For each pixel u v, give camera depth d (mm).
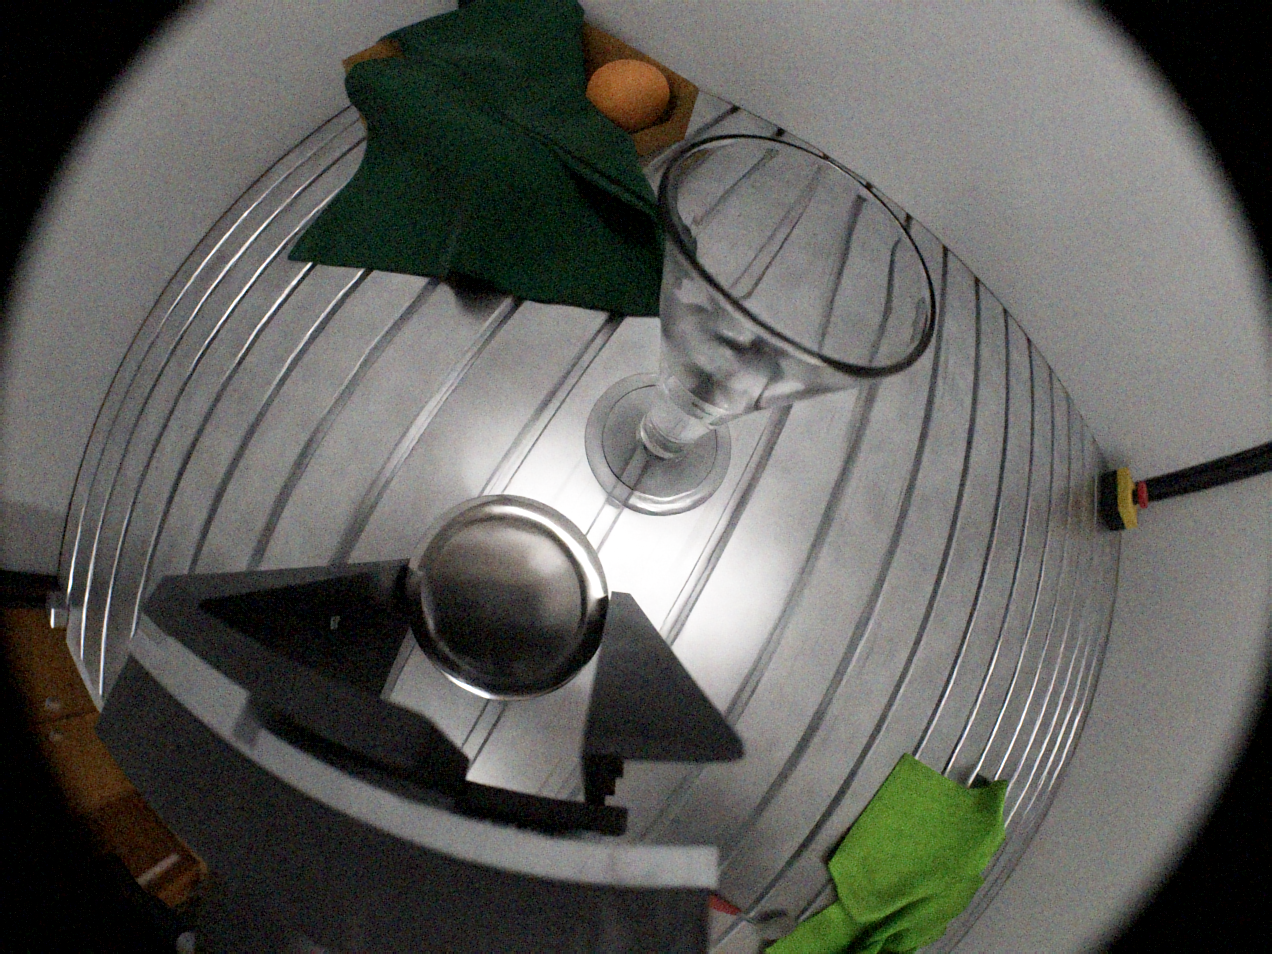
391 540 187
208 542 159
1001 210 239
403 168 205
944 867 155
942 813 200
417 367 206
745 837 183
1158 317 150
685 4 208
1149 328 170
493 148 169
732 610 209
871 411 252
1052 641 255
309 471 184
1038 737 233
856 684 212
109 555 124
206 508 163
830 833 189
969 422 283
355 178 219
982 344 300
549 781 175
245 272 194
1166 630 180
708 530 216
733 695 200
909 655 230
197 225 172
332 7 108
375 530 186
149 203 98
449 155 173
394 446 196
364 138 238
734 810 186
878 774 202
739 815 185
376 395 199
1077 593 277
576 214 219
